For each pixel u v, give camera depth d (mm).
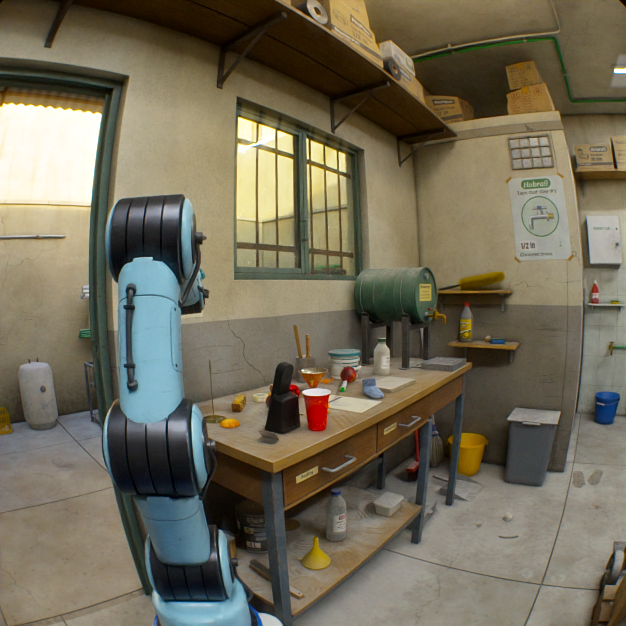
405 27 2151
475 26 1993
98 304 1175
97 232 1158
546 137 2118
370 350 2341
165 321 416
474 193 2526
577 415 3232
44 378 3167
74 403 3800
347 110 2134
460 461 2400
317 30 1322
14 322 3248
